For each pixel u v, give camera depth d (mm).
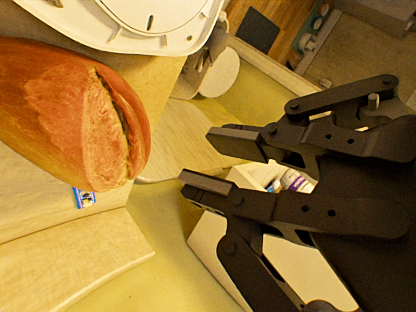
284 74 1025
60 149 153
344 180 85
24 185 225
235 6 1367
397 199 73
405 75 1940
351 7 1969
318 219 73
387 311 57
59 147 152
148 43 189
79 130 154
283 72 1027
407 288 58
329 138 95
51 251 257
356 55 2155
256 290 71
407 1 1630
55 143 151
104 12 150
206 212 354
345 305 250
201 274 350
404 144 75
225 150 138
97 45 153
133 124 187
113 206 335
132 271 291
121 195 336
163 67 255
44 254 254
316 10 2035
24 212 244
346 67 2211
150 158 469
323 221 72
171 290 299
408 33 1904
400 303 57
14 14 160
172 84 281
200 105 1042
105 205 320
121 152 187
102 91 165
